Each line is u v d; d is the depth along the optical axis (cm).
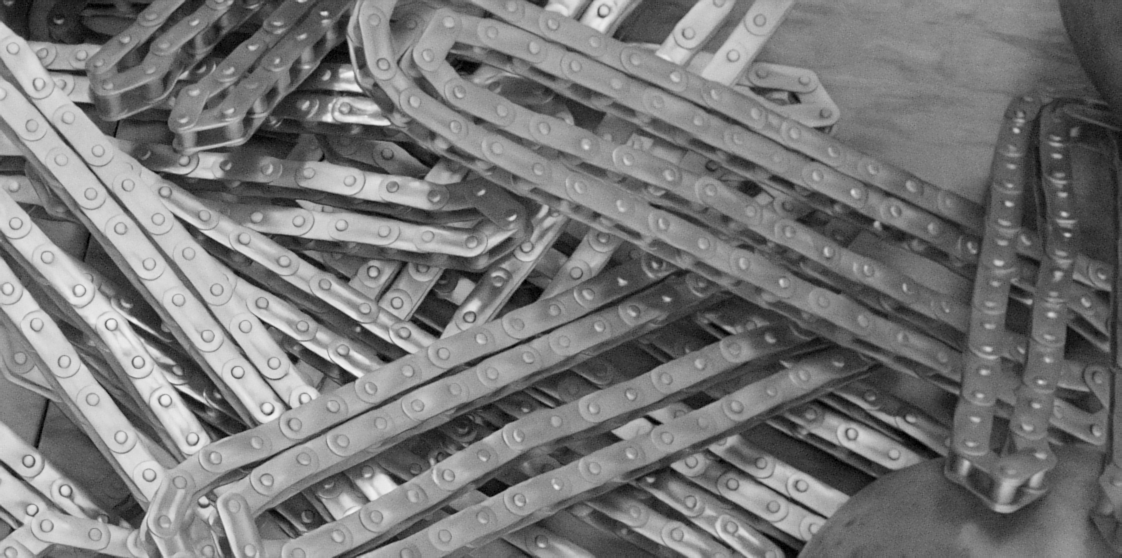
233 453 51.5
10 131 55.5
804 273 56.2
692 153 60.2
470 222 56.7
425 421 53.6
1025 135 58.3
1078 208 60.1
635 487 54.8
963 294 59.3
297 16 57.5
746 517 56.5
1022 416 49.3
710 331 57.8
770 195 59.7
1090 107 60.5
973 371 50.3
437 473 52.5
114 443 52.9
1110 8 56.2
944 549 48.7
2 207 54.3
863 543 49.8
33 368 55.2
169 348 55.0
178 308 53.9
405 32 60.7
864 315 55.6
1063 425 56.6
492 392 54.1
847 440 56.7
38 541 52.7
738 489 56.2
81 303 53.8
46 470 54.5
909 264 59.7
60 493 54.3
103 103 56.8
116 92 56.6
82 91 59.1
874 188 57.3
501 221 55.0
